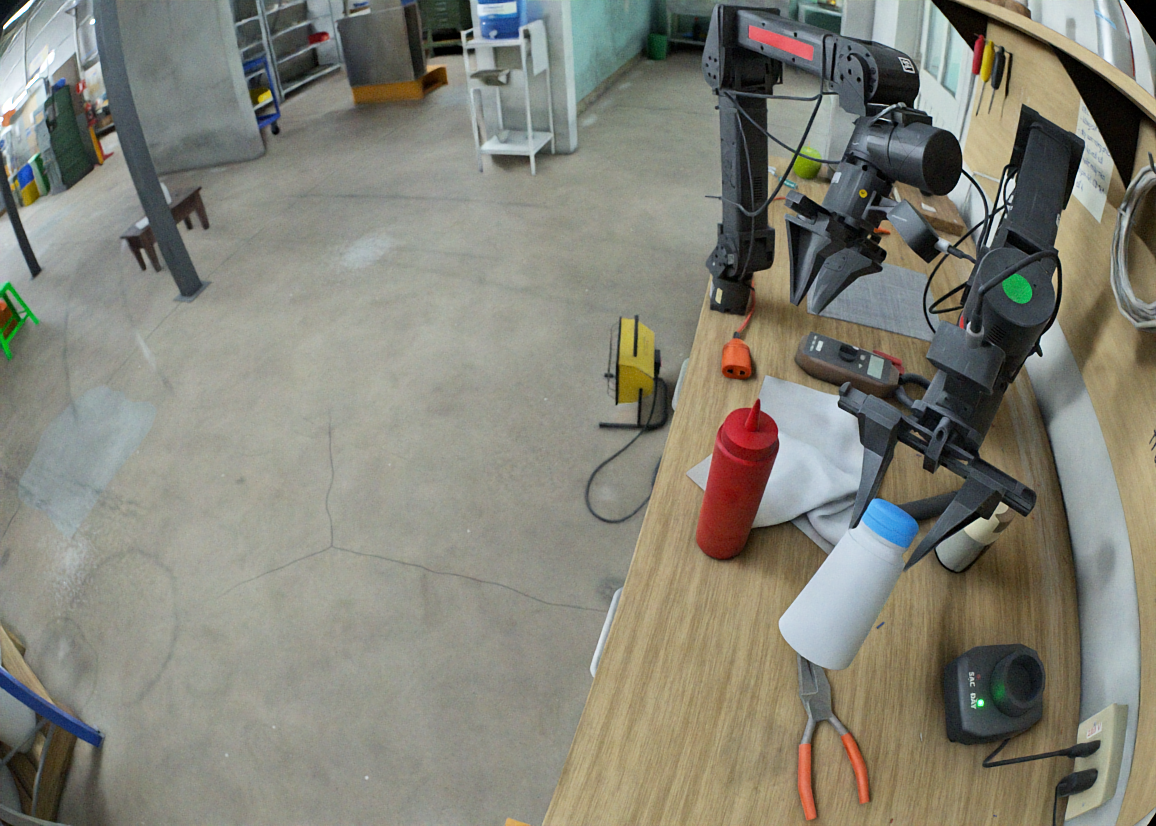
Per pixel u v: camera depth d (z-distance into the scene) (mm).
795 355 776
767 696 475
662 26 5420
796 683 480
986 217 377
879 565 316
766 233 728
